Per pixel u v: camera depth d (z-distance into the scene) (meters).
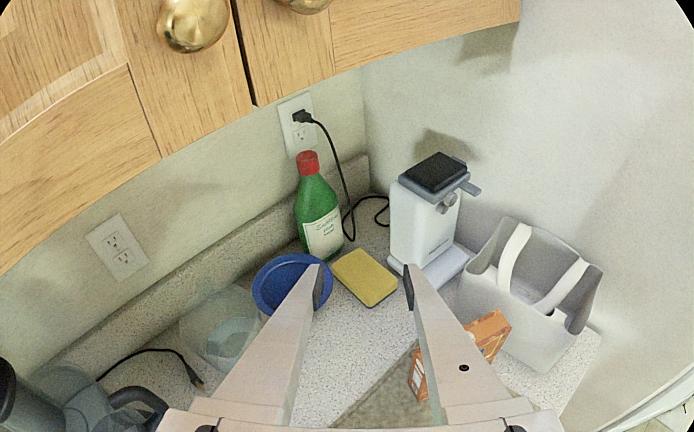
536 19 0.353
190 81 0.162
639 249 0.393
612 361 0.518
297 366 0.123
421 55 0.539
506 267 0.480
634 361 0.468
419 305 0.151
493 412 0.086
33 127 0.111
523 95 0.441
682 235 0.317
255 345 0.125
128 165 0.160
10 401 0.161
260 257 0.711
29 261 0.377
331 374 0.540
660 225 0.346
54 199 0.135
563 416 0.718
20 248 0.127
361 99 0.714
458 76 0.511
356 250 0.686
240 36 0.171
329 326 0.606
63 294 0.444
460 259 0.643
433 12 0.255
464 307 0.540
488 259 0.622
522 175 0.520
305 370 0.549
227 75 0.175
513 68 0.428
